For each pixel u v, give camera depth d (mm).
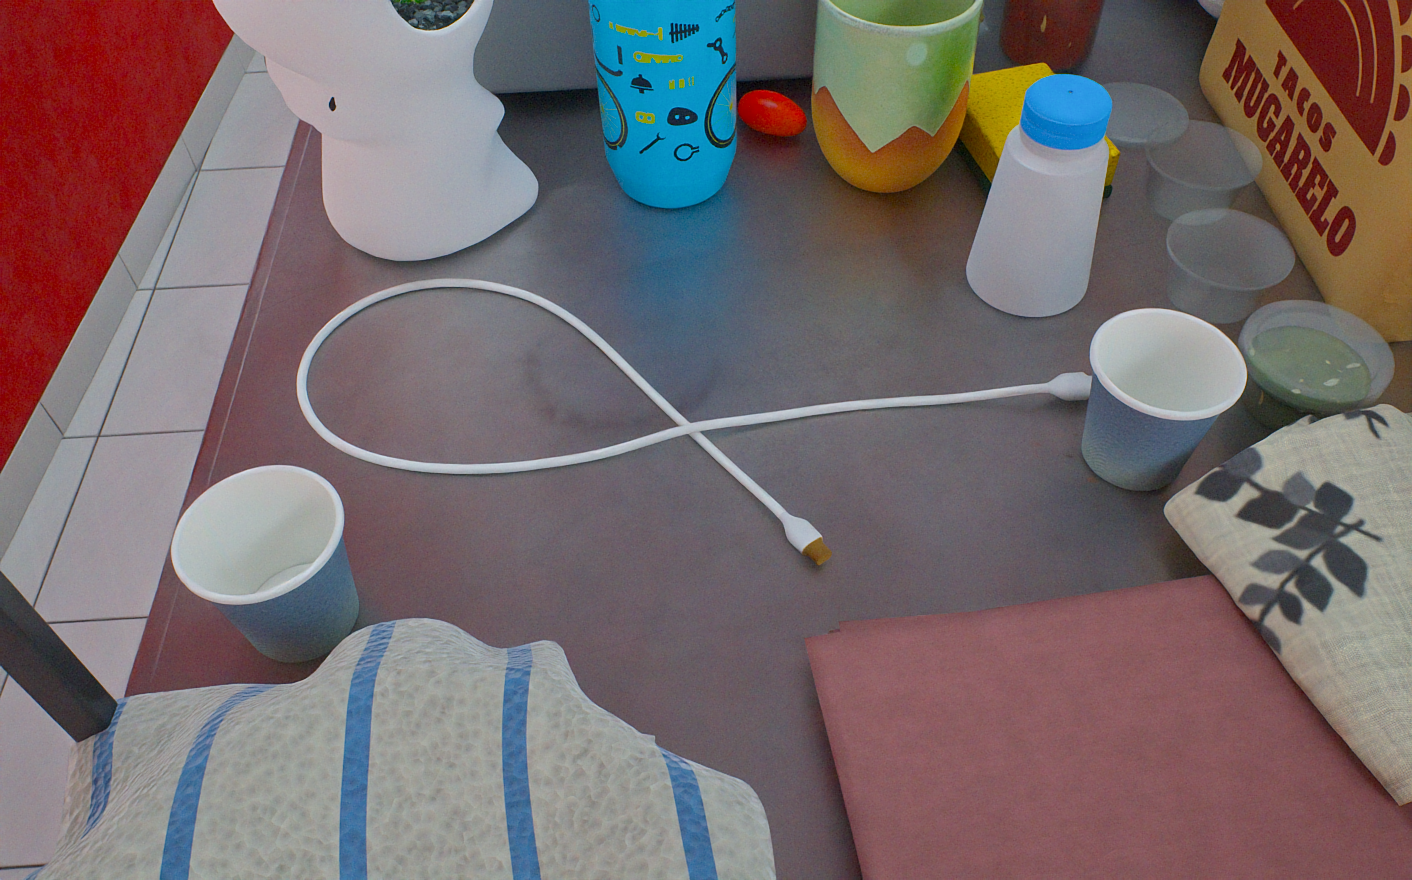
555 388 553
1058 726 420
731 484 514
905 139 598
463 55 546
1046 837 393
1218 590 456
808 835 411
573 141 682
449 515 505
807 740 434
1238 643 440
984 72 721
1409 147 505
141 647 465
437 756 360
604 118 610
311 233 631
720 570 484
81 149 1871
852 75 578
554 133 687
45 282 1775
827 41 580
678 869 331
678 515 503
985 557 486
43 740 1483
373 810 353
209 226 2149
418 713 366
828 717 424
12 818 1417
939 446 525
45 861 1381
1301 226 595
